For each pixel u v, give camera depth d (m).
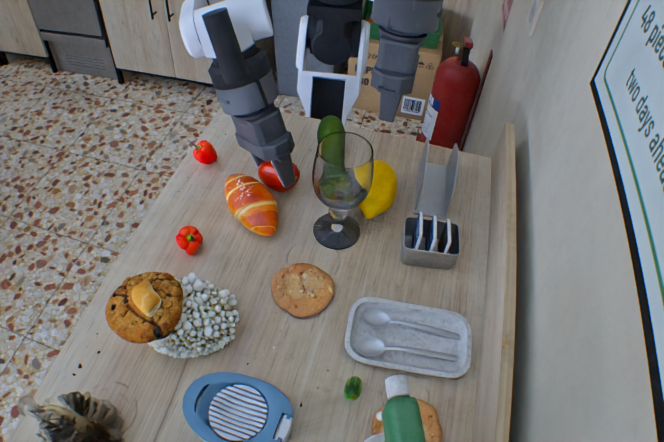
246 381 0.534
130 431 0.512
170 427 0.522
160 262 0.676
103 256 1.753
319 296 0.648
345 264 0.699
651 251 0.303
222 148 0.848
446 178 0.822
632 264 0.327
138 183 2.021
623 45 0.415
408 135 2.361
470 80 1.487
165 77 2.402
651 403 0.275
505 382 0.496
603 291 0.392
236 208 0.704
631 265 0.353
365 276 0.687
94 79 2.538
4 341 1.474
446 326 0.637
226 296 0.602
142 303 0.511
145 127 2.274
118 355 0.575
